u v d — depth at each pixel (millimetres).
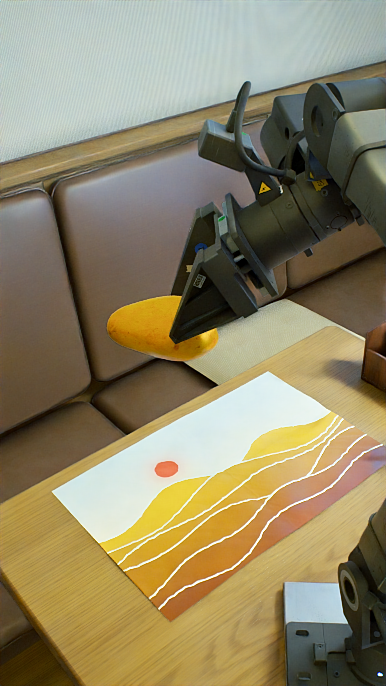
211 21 1469
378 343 1065
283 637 721
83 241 1345
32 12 1215
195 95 1527
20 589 783
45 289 1322
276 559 805
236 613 747
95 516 869
